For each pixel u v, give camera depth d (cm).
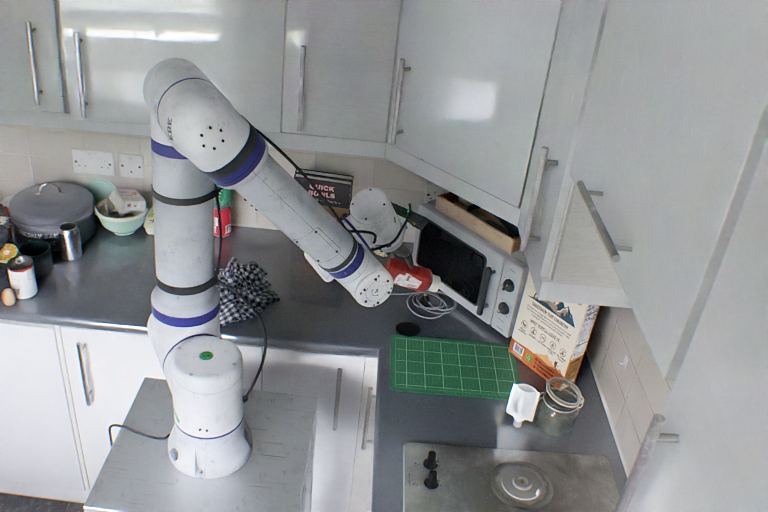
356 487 239.1
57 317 203.3
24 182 250.4
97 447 231.7
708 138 81.1
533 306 199.4
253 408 185.2
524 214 173.9
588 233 146.2
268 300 217.2
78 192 238.7
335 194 241.4
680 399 82.0
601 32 127.4
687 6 89.3
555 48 157.4
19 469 238.3
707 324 77.4
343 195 241.2
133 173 247.4
